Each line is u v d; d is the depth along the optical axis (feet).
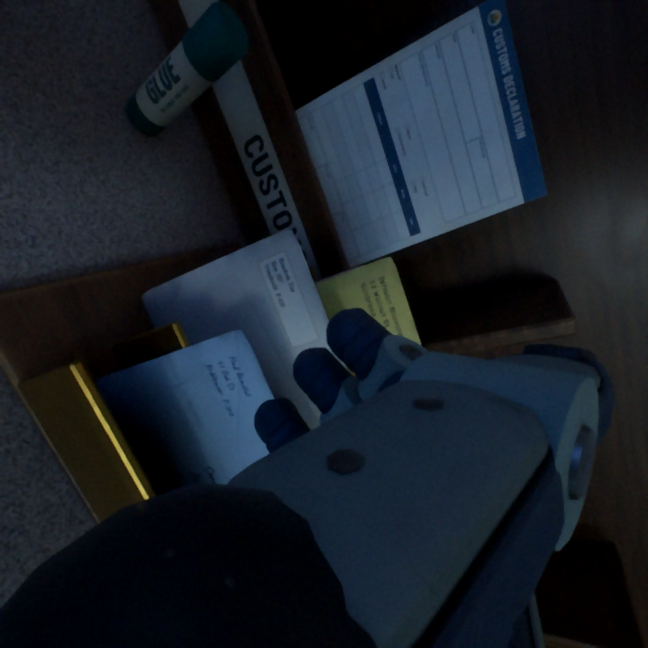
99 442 0.424
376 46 1.003
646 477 1.090
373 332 0.224
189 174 0.860
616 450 1.102
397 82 0.885
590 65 0.821
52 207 0.592
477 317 0.935
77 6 0.703
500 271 1.068
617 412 1.061
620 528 1.186
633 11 0.761
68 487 0.533
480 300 1.078
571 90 0.851
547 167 0.925
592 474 1.163
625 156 0.850
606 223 0.912
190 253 0.784
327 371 0.268
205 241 0.860
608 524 1.200
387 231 1.001
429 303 1.206
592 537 1.243
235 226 0.961
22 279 0.538
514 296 0.988
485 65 0.830
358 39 1.017
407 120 0.905
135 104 0.725
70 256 0.600
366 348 0.220
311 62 1.099
